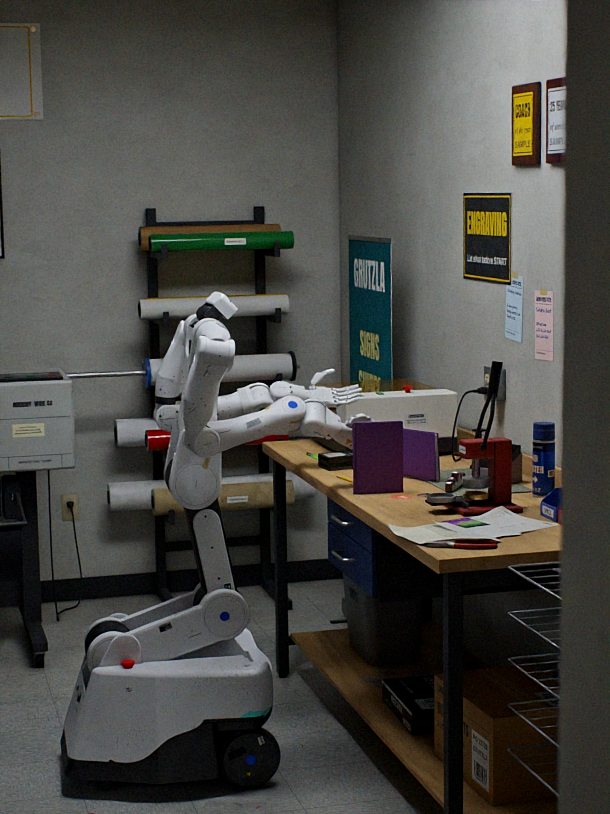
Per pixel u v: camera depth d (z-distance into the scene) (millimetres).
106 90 6571
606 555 1018
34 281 6598
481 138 5190
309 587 6977
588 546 1044
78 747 4580
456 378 5542
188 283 6769
